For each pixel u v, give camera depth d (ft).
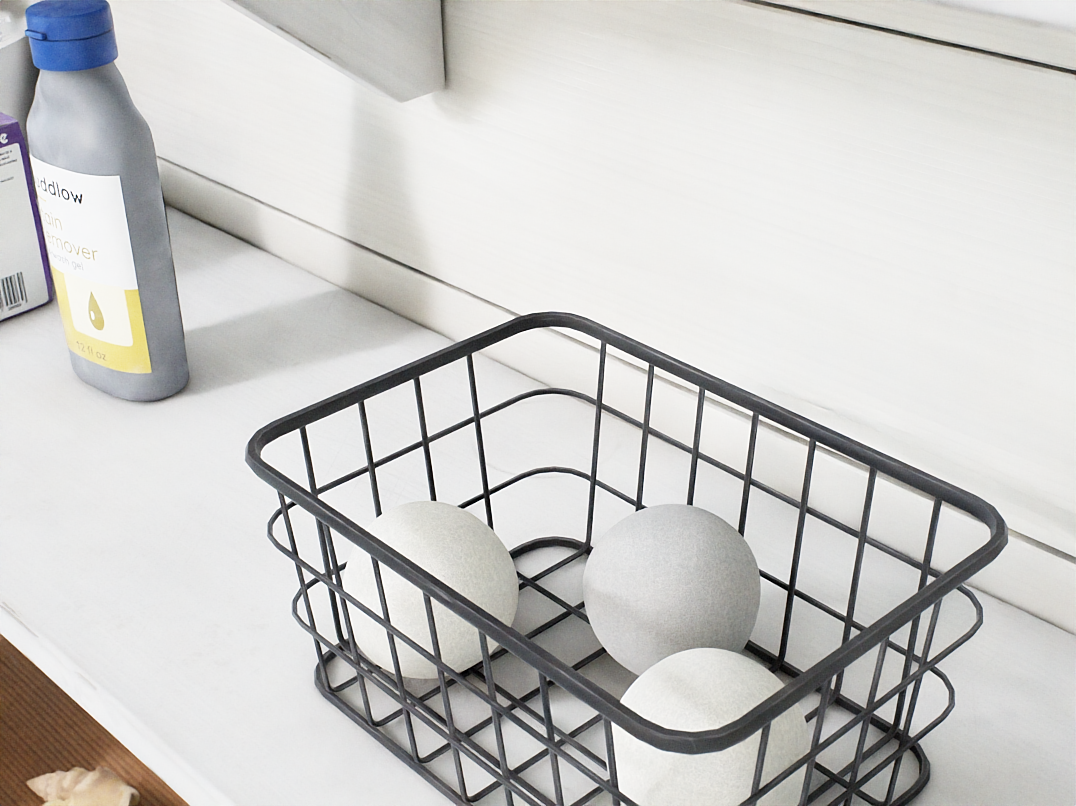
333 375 2.787
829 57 2.069
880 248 2.121
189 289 3.116
